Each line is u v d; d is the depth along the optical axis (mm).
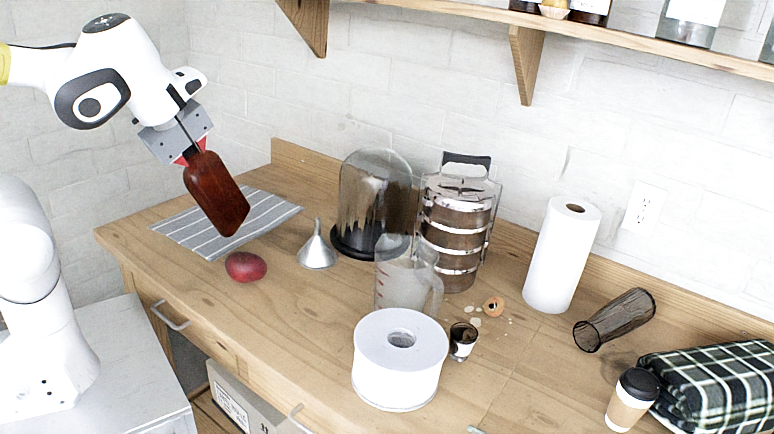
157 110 681
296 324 857
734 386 642
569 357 834
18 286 594
